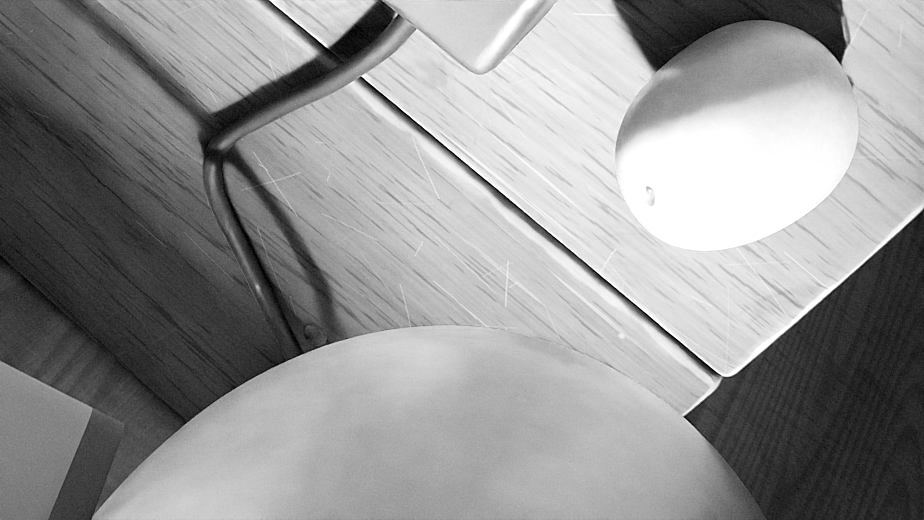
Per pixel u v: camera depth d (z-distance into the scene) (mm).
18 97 432
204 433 73
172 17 386
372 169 374
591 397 73
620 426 71
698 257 333
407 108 359
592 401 72
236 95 386
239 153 395
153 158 413
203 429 74
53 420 58
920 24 282
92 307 457
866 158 301
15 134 440
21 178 447
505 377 73
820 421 612
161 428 459
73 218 442
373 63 346
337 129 374
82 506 55
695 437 76
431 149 363
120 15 396
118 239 436
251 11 372
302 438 68
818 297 322
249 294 417
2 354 451
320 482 64
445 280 377
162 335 445
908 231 761
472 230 365
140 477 73
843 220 310
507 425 68
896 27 285
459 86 348
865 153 300
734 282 331
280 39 371
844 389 636
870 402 638
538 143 343
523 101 340
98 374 463
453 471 64
